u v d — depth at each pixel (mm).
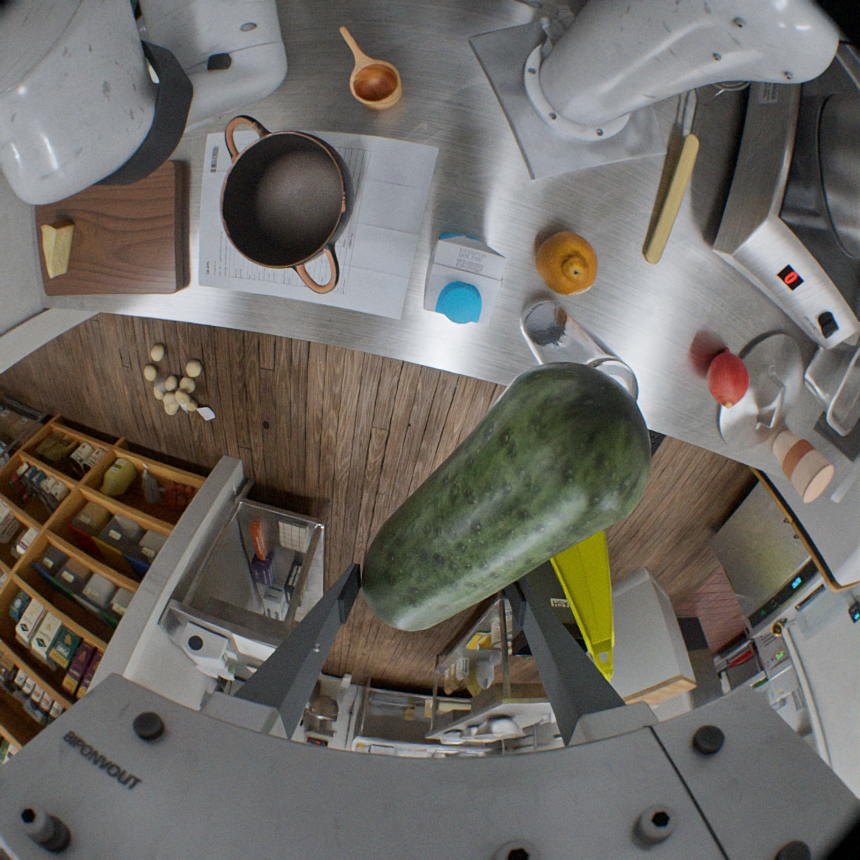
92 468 1586
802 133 102
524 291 378
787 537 1137
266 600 2147
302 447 1741
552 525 87
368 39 215
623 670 1757
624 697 1613
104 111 58
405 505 133
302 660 81
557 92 199
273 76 127
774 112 118
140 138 82
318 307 413
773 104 114
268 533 1886
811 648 943
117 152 77
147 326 1393
